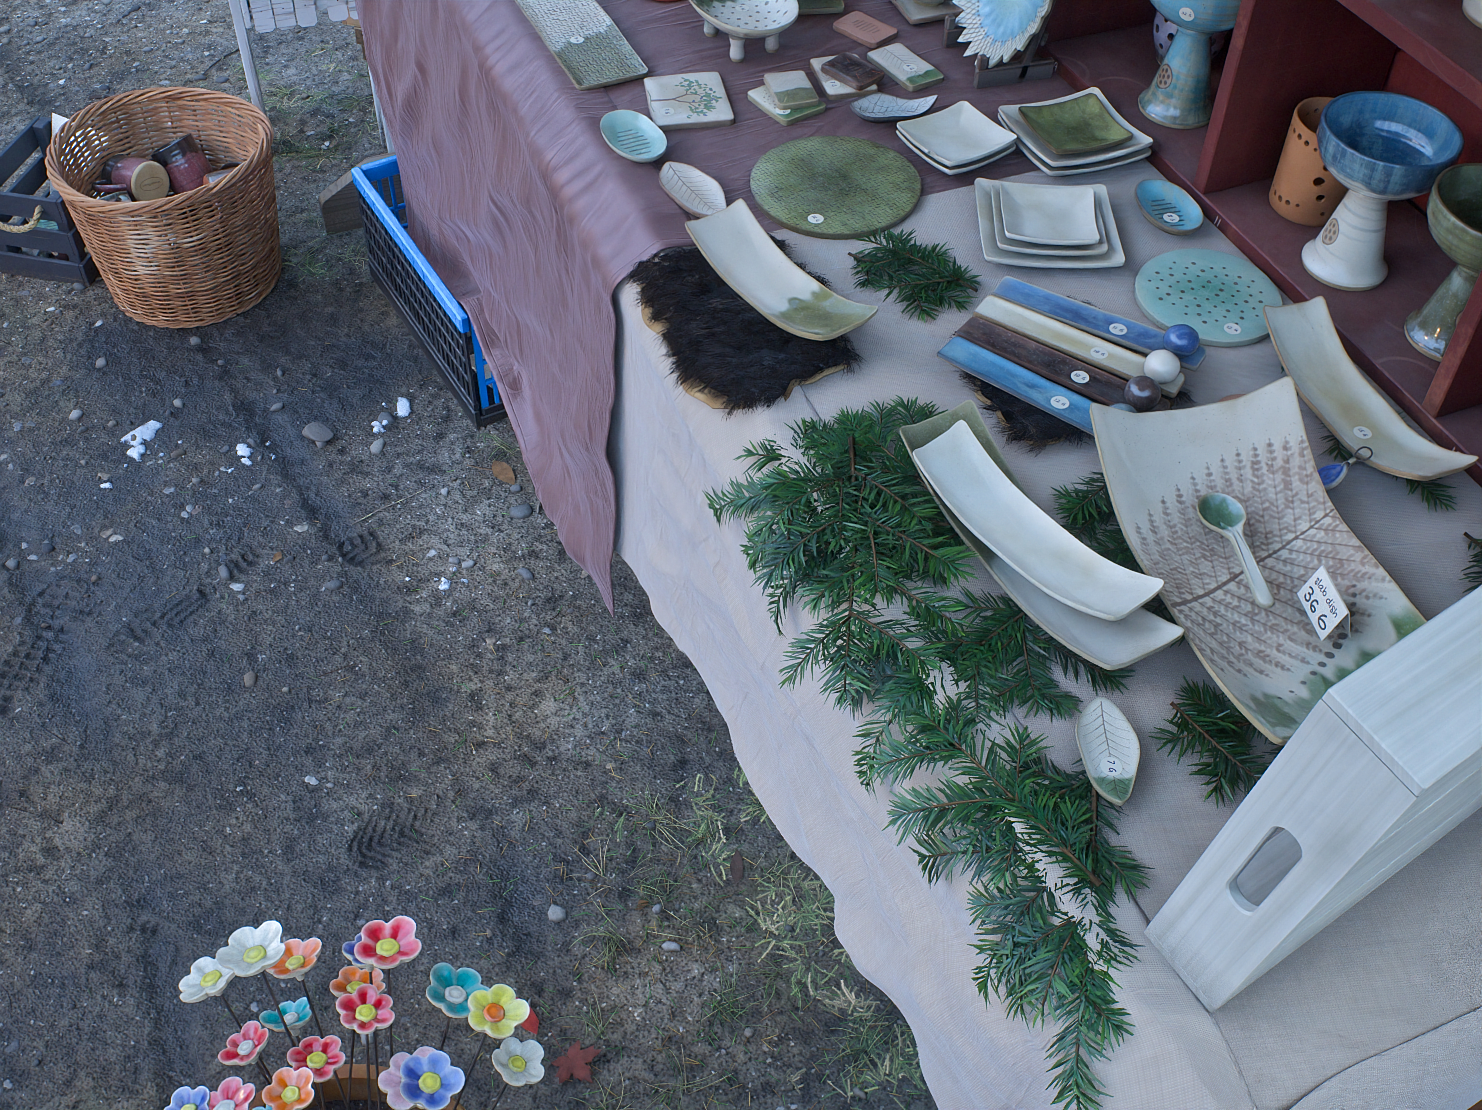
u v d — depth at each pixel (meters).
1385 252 1.572
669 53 1.839
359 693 2.209
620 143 1.693
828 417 1.409
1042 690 1.199
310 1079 1.293
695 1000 1.900
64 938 1.936
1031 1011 1.037
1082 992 1.026
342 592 2.337
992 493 1.300
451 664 2.248
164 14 3.509
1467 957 1.051
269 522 2.432
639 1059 1.847
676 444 1.547
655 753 2.149
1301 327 1.451
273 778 2.107
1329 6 1.513
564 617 2.312
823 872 1.399
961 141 1.694
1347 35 1.551
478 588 2.348
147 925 1.951
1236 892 0.948
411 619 2.304
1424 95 1.584
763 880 2.016
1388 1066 1.004
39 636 2.266
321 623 2.295
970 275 1.557
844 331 1.414
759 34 1.769
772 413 1.400
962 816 1.122
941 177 1.673
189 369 2.675
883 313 1.513
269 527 2.425
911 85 1.786
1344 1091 0.994
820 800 1.396
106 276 2.703
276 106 3.249
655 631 2.296
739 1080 1.831
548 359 2.062
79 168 2.710
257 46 3.416
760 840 2.057
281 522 2.432
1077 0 1.811
